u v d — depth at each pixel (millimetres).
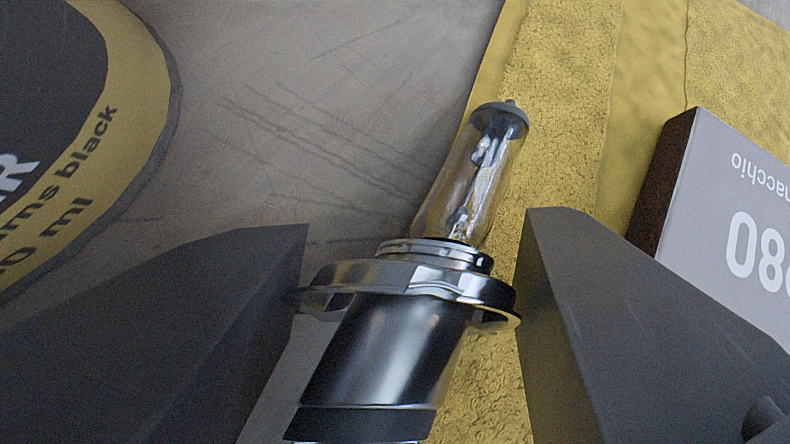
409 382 52
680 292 66
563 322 53
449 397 76
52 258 52
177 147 69
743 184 127
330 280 54
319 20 94
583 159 120
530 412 59
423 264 57
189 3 79
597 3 156
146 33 67
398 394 51
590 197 116
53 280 53
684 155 117
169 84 69
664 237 99
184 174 68
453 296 54
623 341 52
